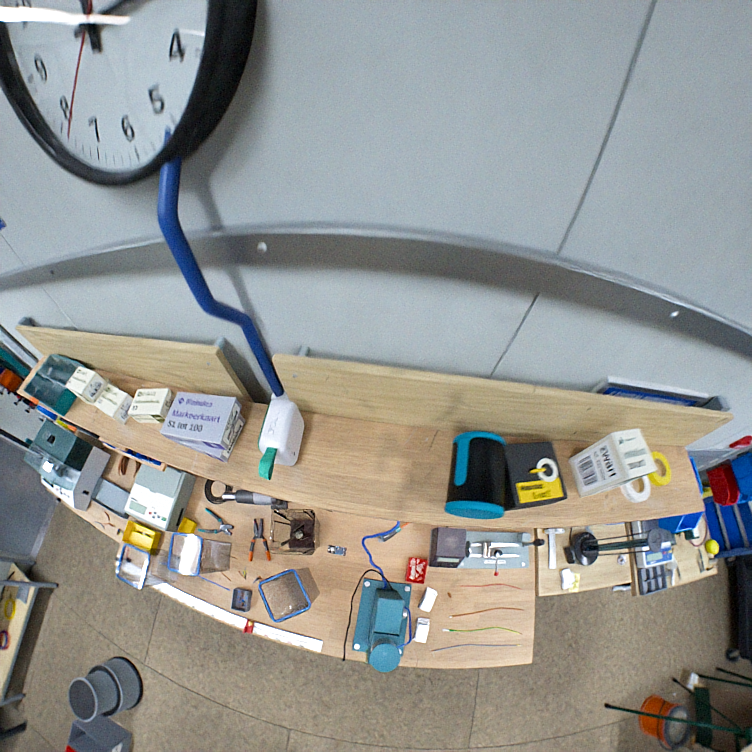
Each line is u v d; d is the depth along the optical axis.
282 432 0.354
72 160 0.146
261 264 0.295
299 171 0.203
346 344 0.391
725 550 0.675
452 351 0.366
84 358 0.501
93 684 0.658
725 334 0.190
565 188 0.169
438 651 0.716
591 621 1.190
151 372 0.473
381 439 0.438
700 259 0.159
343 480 0.397
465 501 0.305
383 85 0.139
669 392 0.318
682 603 1.041
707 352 0.242
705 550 0.716
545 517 0.345
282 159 0.194
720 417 0.278
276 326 0.382
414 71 0.127
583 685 0.904
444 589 0.868
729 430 0.385
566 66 0.096
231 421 0.404
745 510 0.638
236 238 0.245
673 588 1.146
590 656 1.027
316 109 0.158
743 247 0.124
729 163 0.085
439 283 0.282
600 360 0.319
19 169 0.161
